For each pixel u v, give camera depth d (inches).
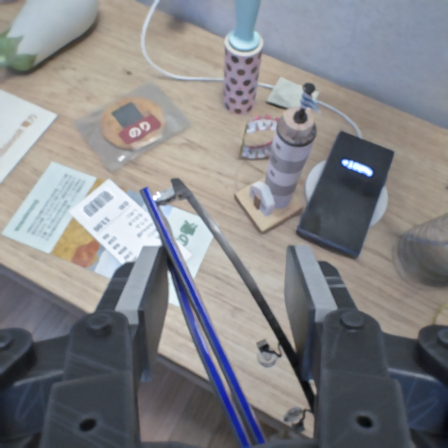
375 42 19.58
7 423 3.16
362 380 2.57
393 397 2.45
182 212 18.36
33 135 19.67
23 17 19.91
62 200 18.35
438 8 16.96
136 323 3.73
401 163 20.08
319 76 22.93
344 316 3.43
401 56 19.55
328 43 20.87
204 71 21.96
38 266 17.09
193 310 4.81
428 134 20.90
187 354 15.91
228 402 4.41
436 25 17.57
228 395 4.47
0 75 21.21
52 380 3.16
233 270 17.41
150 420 45.86
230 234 18.09
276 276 17.38
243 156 19.82
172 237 4.84
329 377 2.59
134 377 3.58
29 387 3.11
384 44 19.45
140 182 18.97
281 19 21.01
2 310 50.10
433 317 16.96
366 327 3.38
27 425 3.23
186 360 15.81
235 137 20.27
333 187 18.49
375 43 19.63
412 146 20.54
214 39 22.98
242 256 17.69
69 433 2.20
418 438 3.36
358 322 3.35
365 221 17.86
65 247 17.44
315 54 21.82
